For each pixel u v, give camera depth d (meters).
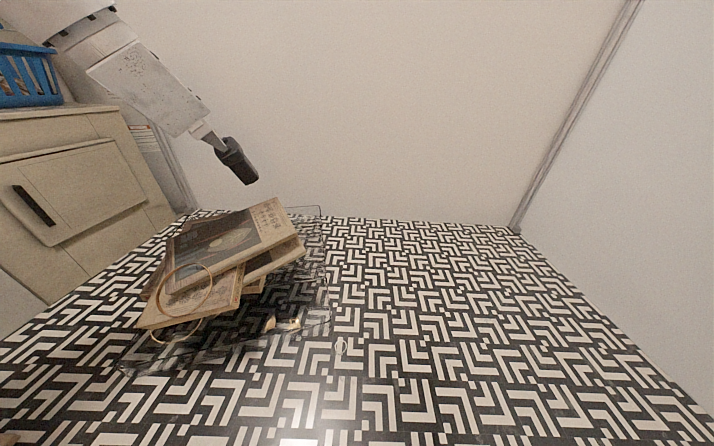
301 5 0.410
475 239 0.616
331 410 0.272
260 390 0.285
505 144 0.550
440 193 0.630
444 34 0.431
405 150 0.561
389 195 0.635
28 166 0.858
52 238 0.939
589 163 0.467
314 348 0.335
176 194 1.817
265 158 0.577
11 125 0.833
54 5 0.166
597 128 0.455
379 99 0.497
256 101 0.502
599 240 0.439
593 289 0.445
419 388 0.298
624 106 0.409
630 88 0.402
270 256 0.328
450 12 0.413
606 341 0.375
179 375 0.294
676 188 0.335
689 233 0.319
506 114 0.511
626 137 0.404
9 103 0.895
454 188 0.620
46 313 0.356
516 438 0.260
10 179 0.818
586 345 0.366
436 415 0.274
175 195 1.814
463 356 0.338
